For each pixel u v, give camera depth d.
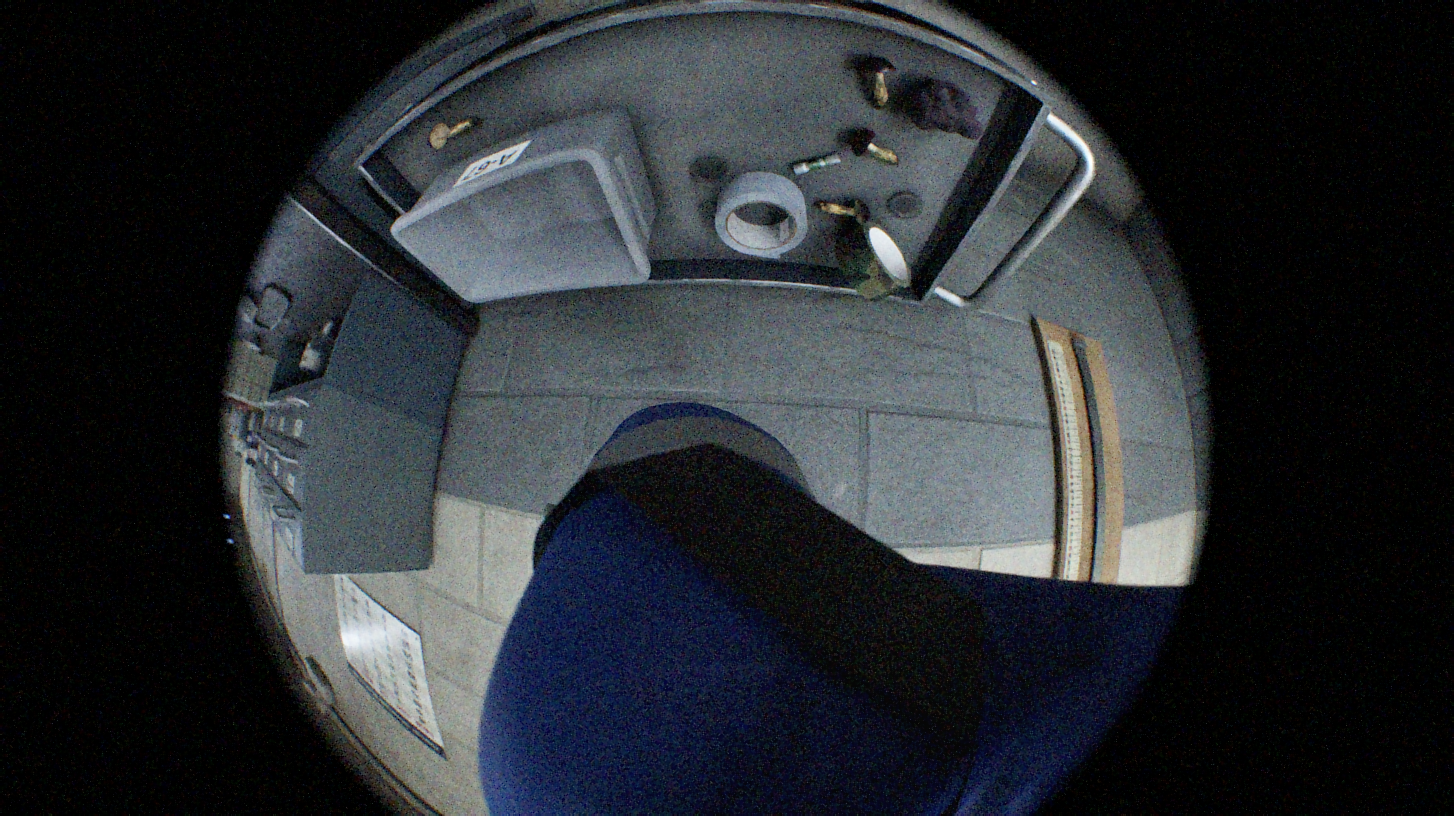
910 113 0.175
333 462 0.284
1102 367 0.402
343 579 0.521
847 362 0.490
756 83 0.197
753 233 0.401
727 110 0.233
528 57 0.136
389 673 0.450
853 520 0.442
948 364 0.470
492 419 0.541
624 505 0.057
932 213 0.315
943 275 0.375
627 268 0.373
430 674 0.449
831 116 0.222
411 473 0.456
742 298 0.532
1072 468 0.381
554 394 0.536
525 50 0.111
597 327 0.552
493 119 0.202
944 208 0.300
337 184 0.162
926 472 0.442
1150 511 0.325
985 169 0.212
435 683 0.443
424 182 0.256
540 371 0.549
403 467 0.437
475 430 0.542
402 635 0.469
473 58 0.288
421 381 0.468
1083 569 0.339
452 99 0.150
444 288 0.497
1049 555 0.378
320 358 0.510
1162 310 0.384
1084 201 0.523
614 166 0.240
